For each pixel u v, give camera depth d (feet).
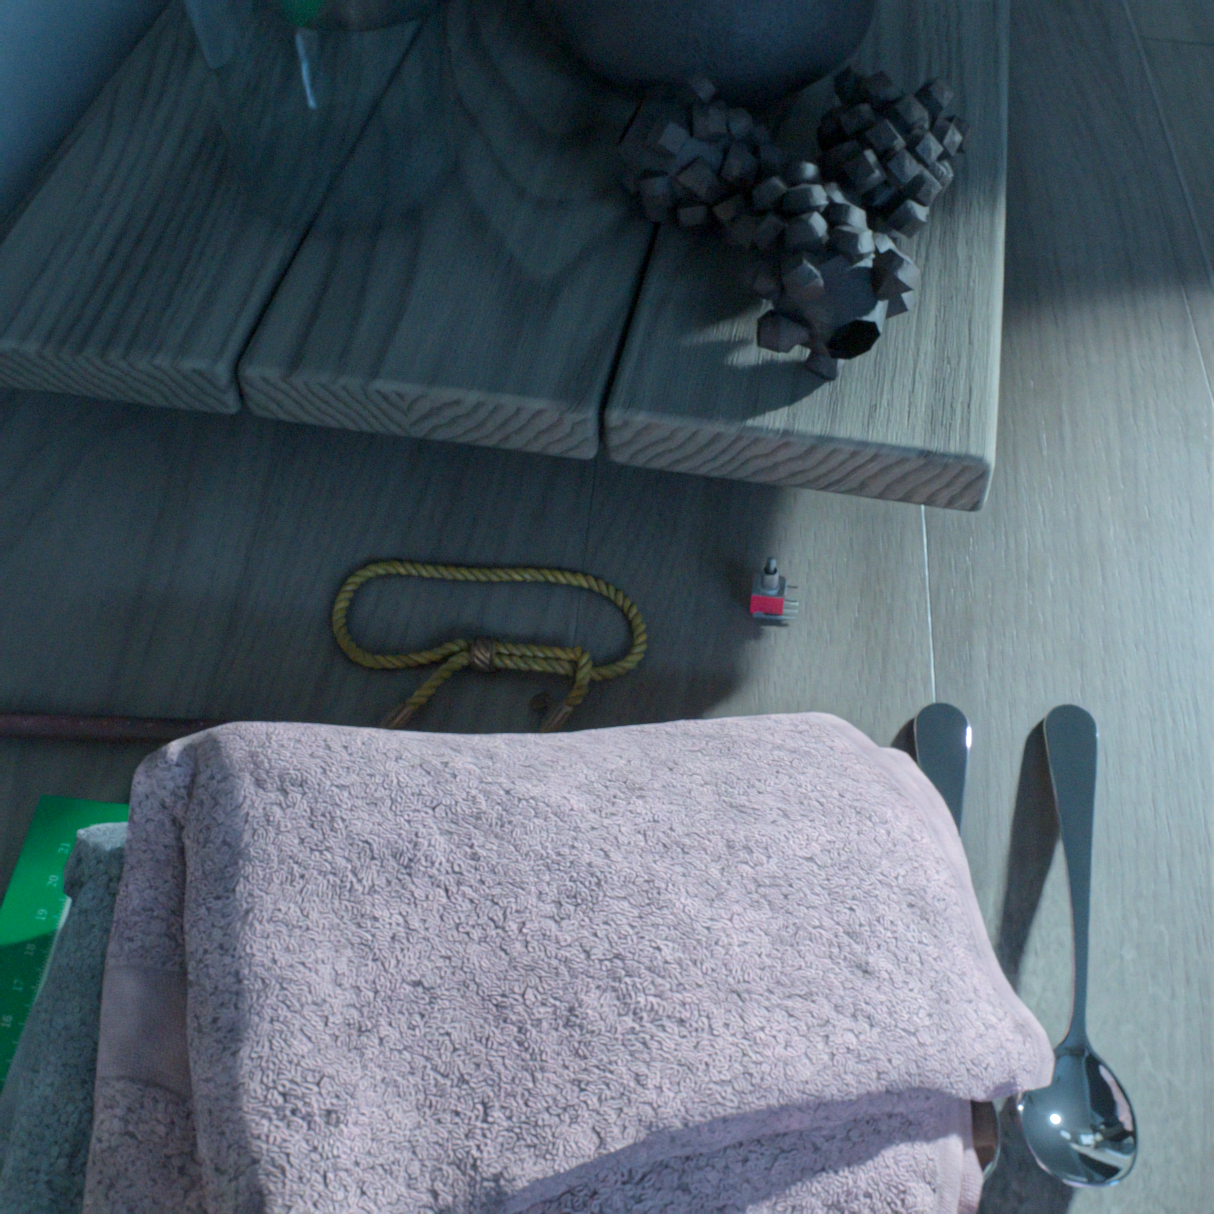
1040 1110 1.089
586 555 1.460
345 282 1.495
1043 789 1.280
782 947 0.993
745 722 1.238
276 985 0.930
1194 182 4.776
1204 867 1.225
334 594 1.440
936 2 1.807
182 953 1.020
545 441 1.411
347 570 1.458
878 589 1.423
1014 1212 1.054
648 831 1.056
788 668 1.370
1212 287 1.686
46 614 1.436
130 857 1.057
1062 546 1.448
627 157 1.454
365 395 1.413
